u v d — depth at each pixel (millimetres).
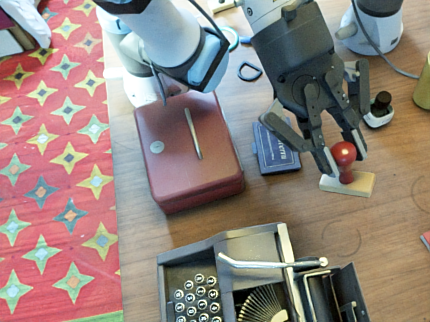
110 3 403
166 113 669
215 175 612
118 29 592
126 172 708
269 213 656
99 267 1393
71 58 1828
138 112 674
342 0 853
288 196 666
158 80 630
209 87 613
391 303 583
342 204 654
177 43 523
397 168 675
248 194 673
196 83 585
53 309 1341
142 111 674
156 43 508
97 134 1637
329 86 383
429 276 595
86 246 1431
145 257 638
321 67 386
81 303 1344
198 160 626
